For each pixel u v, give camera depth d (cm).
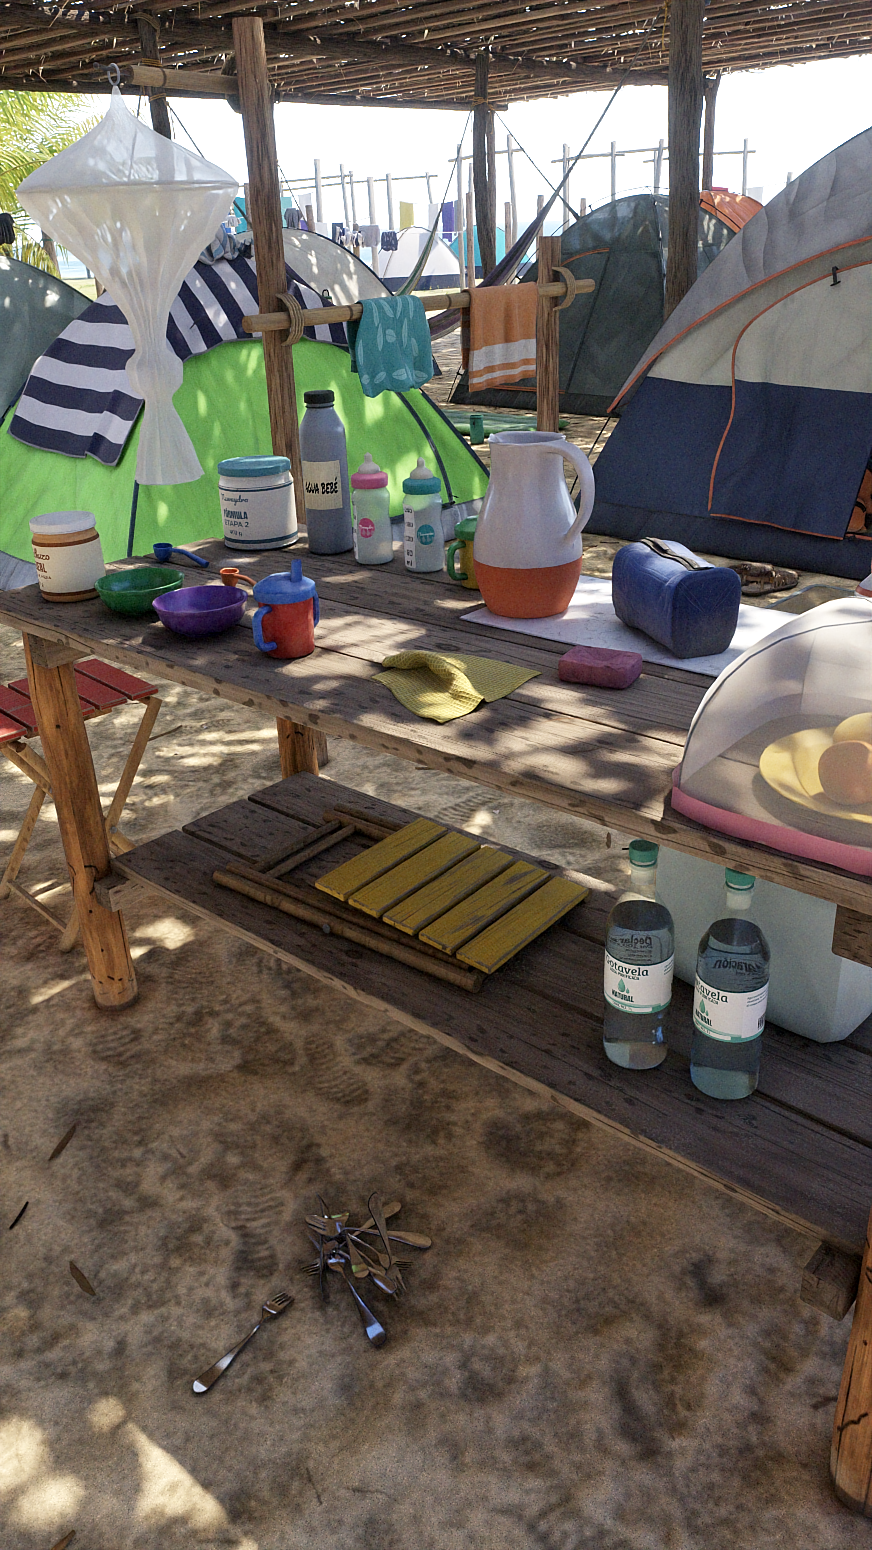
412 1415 132.9
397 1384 136.5
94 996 209.0
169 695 345.1
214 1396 136.4
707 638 137.6
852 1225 118.1
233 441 439.6
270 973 213.3
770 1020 146.7
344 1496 124.9
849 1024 140.4
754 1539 119.2
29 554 450.4
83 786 186.6
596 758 114.6
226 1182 166.9
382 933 167.5
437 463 501.5
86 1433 132.6
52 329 545.5
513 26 882.5
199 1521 122.9
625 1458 127.6
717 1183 125.6
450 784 282.0
